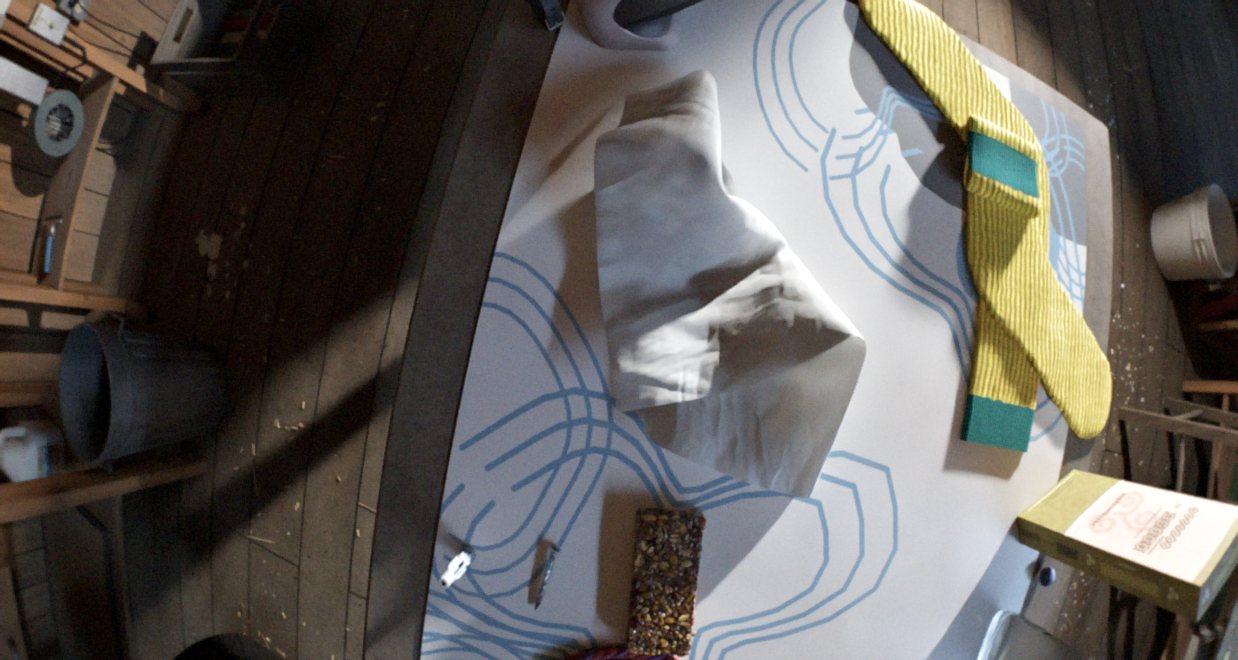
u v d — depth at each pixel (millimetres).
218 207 1113
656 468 326
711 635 320
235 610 1057
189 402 928
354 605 1062
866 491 325
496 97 340
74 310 1043
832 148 337
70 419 688
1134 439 1073
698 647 320
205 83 1043
